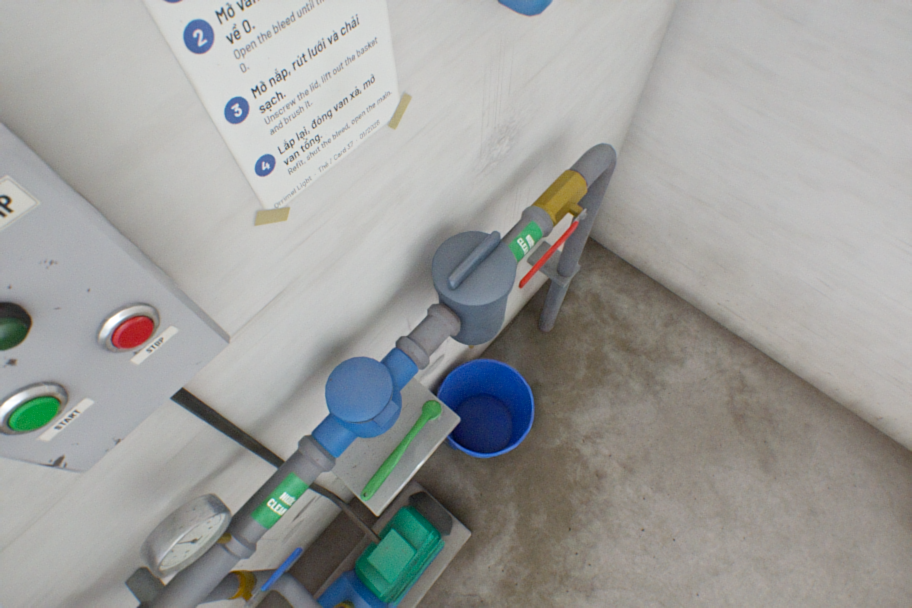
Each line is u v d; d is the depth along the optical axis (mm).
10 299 285
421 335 848
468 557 1563
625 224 1852
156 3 342
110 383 382
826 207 1290
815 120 1162
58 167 358
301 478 759
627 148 1594
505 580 1536
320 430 783
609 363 1823
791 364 1781
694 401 1762
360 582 1308
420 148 707
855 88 1064
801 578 1532
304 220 604
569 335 1869
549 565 1552
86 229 295
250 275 588
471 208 972
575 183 977
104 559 710
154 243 459
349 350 929
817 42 1052
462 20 609
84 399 371
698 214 1588
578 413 1748
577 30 866
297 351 781
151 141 399
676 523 1599
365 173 642
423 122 674
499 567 1551
